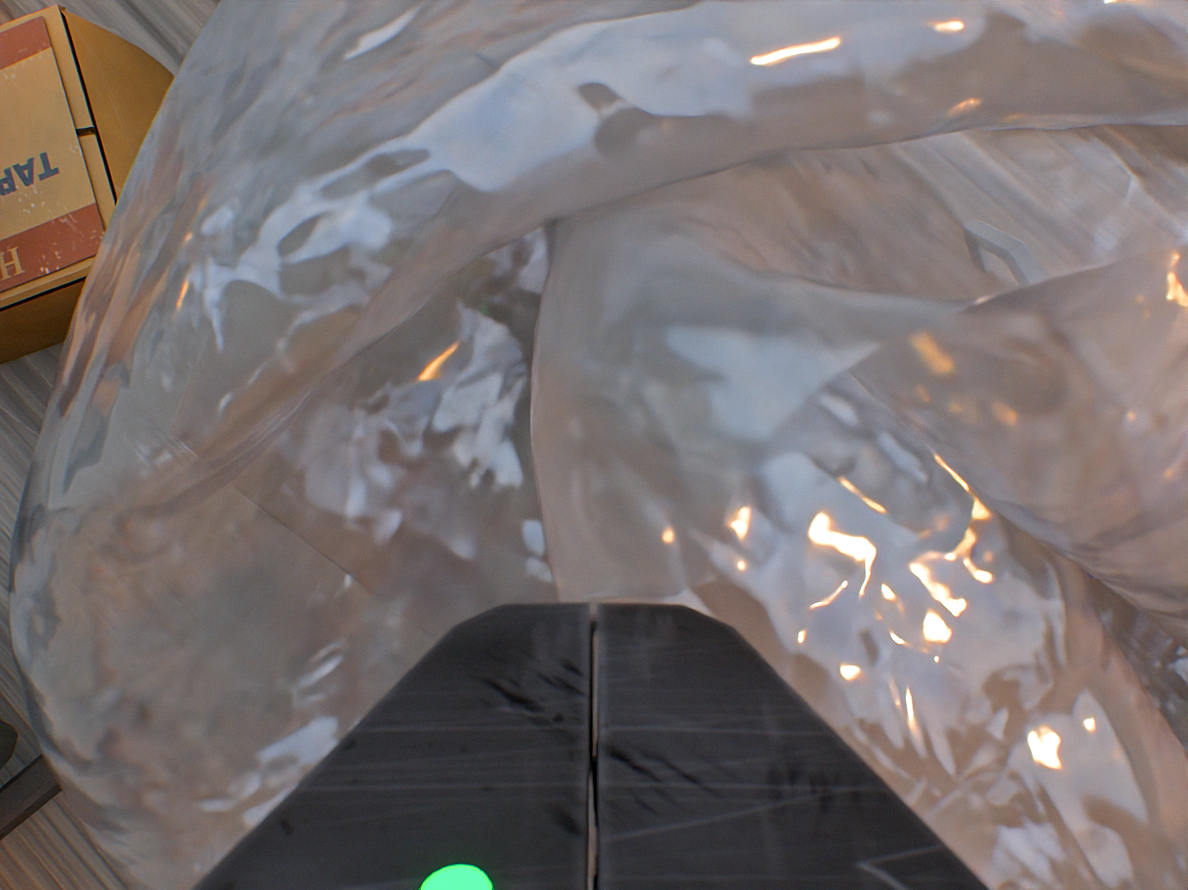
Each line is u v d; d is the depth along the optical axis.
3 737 0.279
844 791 0.072
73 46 0.284
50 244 0.262
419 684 0.086
